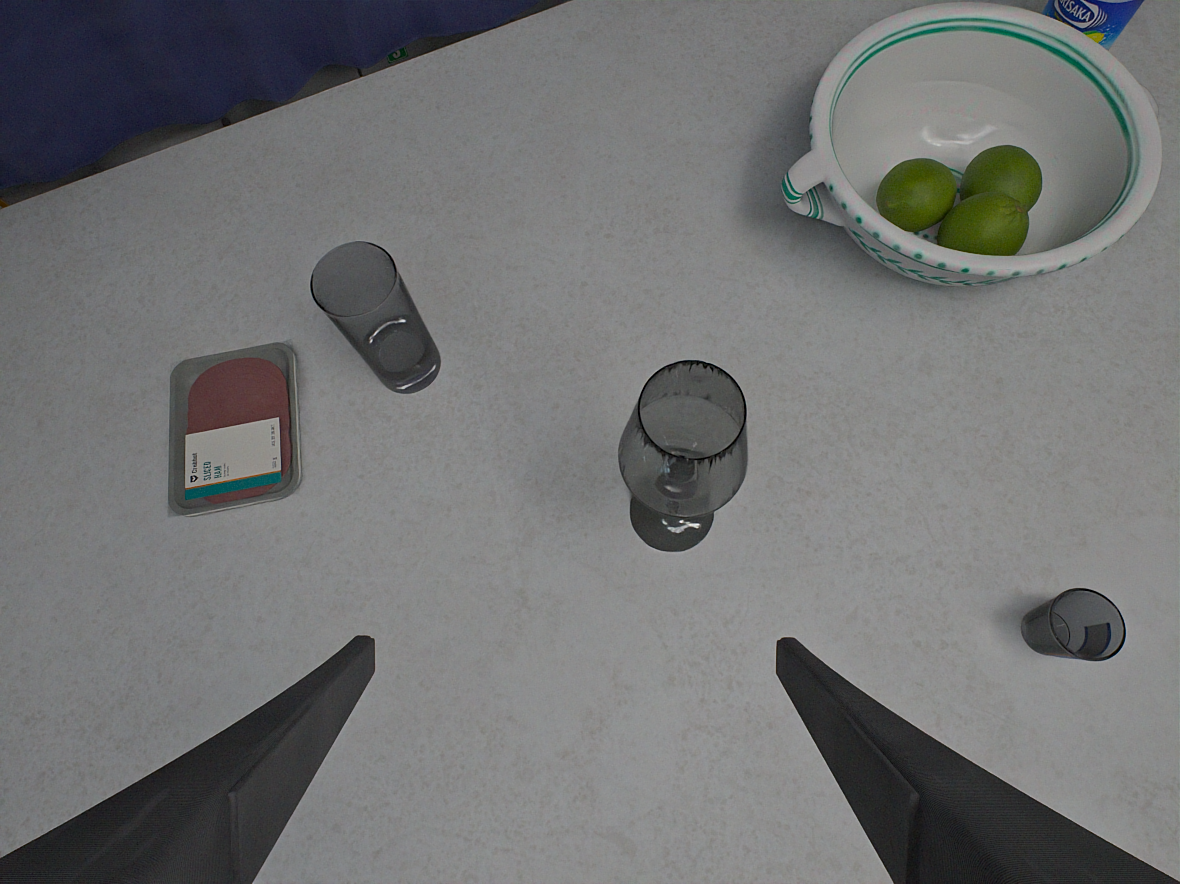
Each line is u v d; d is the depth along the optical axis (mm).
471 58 811
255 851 112
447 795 561
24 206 777
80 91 735
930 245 560
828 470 630
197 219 758
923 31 645
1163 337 653
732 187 733
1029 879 86
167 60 725
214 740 121
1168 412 629
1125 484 611
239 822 107
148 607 624
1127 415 631
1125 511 603
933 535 606
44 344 718
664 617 596
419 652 598
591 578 610
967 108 695
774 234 712
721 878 532
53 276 745
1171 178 707
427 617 607
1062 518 604
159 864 90
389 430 666
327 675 151
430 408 671
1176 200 699
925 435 635
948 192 634
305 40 782
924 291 682
